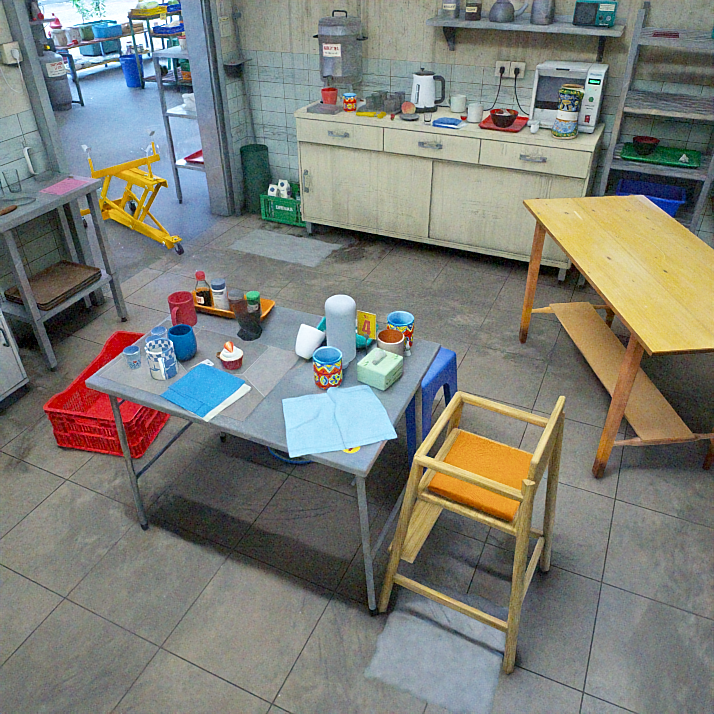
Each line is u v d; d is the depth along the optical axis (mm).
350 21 3595
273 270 3895
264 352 1894
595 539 2181
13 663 1829
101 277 3210
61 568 2105
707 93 3231
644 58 3270
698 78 3212
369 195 3913
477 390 2882
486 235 3737
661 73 3273
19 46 2764
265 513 2298
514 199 3543
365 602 1991
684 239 2438
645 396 2507
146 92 8146
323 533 2220
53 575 2082
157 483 2426
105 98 7906
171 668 1817
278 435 1590
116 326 3377
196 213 4679
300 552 2153
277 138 4502
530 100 3630
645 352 3118
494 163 3442
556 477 1797
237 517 2283
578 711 1701
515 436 2623
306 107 3875
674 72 3245
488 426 2677
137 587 2043
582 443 2583
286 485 2411
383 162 3750
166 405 1693
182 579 2068
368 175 3841
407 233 3942
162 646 1873
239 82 4357
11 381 2783
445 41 3655
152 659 1840
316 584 2048
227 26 4016
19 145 2927
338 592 2022
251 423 1629
